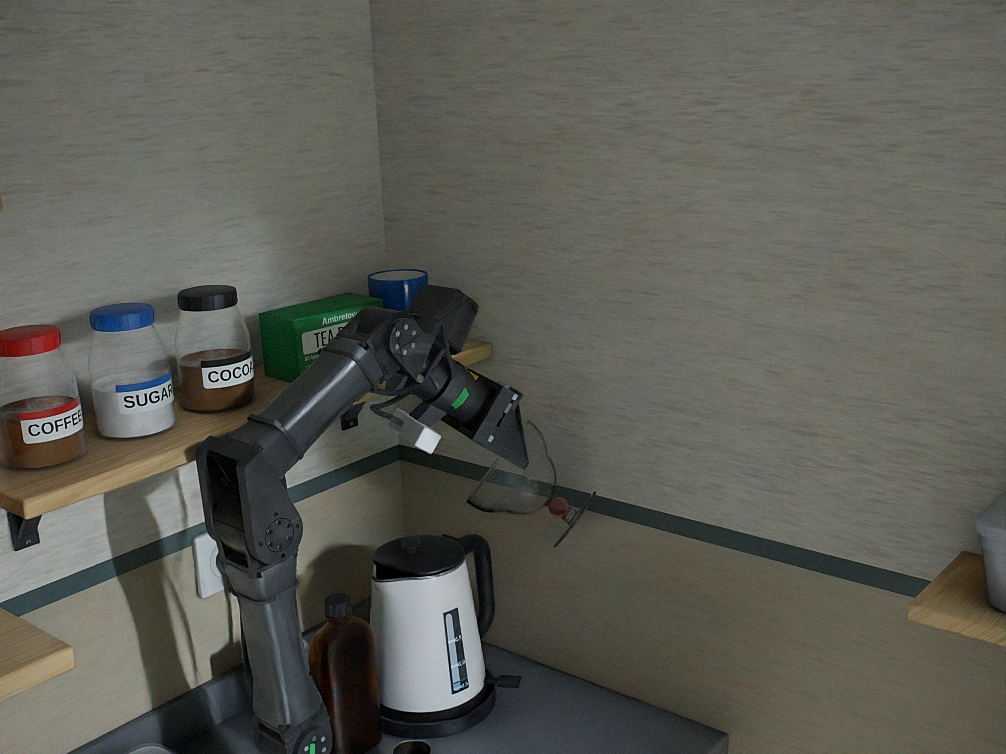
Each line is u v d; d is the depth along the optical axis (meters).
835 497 1.312
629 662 1.569
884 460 1.264
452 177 1.564
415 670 1.488
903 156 1.172
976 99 1.113
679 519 1.459
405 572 1.490
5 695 0.979
